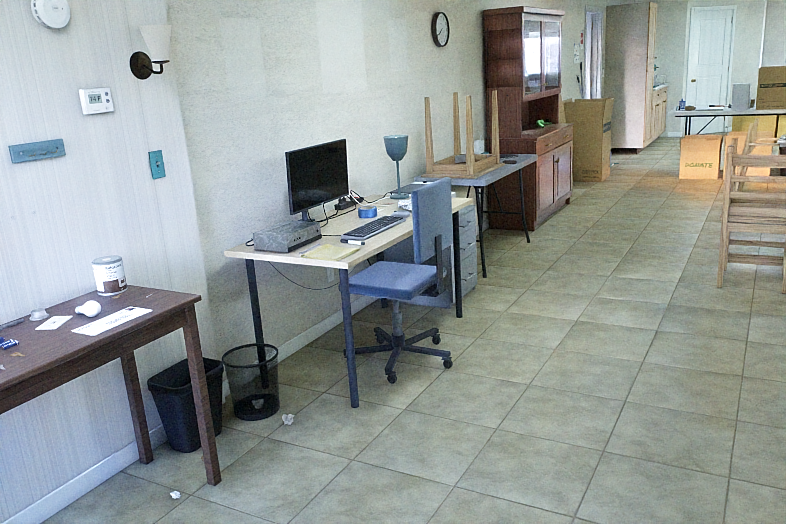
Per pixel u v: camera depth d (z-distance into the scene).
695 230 5.877
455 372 3.516
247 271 3.304
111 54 2.636
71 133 2.515
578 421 2.976
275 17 3.520
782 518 2.298
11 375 1.906
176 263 3.015
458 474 2.654
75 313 2.383
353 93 4.221
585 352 3.650
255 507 2.535
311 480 2.677
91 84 2.570
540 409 3.097
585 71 9.061
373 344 3.934
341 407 3.233
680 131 11.792
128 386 2.767
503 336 3.926
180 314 2.455
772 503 2.375
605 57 10.043
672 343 3.691
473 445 2.845
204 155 3.163
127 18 2.686
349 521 2.422
